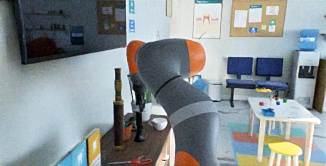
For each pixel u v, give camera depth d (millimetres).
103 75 1546
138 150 1369
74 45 1086
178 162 639
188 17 5092
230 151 2991
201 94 710
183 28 5151
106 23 1396
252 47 4987
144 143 1453
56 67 1079
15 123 876
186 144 643
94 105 1448
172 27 5252
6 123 839
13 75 855
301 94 4657
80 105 1293
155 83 732
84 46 1170
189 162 611
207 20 5030
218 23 5005
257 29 4901
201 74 5267
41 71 988
